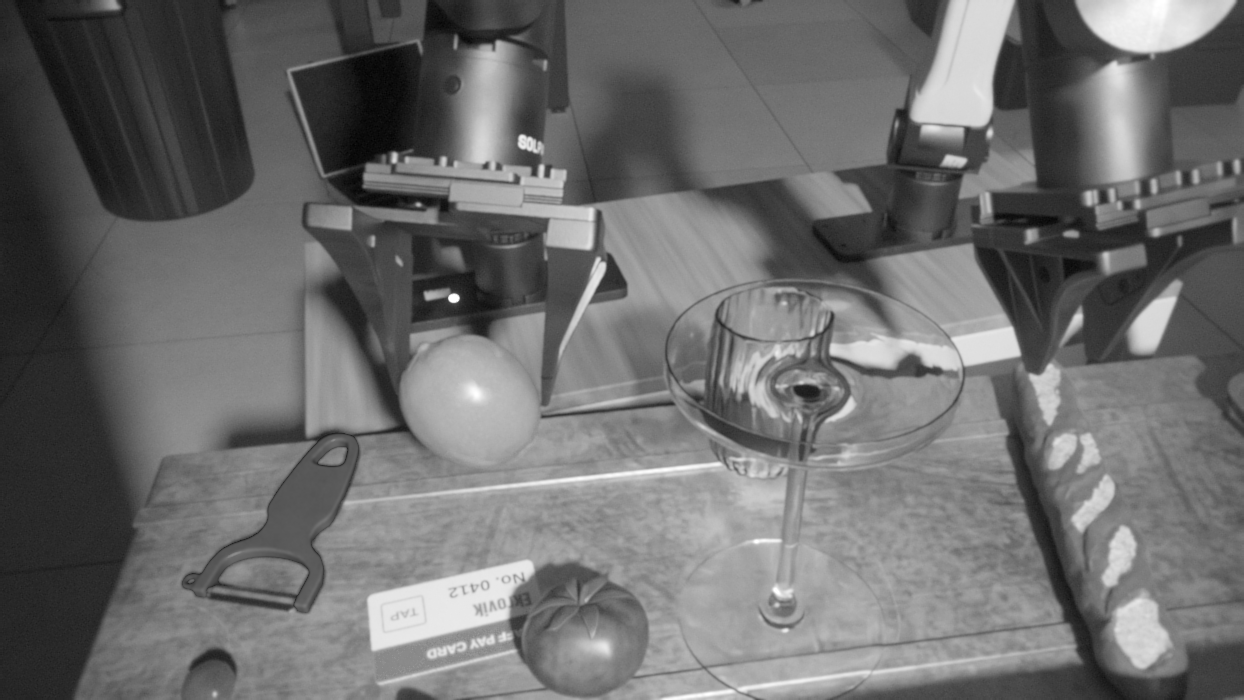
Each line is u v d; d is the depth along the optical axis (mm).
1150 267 449
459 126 393
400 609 478
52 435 1871
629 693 435
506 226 408
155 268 2385
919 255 891
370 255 399
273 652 459
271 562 505
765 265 879
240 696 440
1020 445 574
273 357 2074
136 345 2115
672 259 890
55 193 2730
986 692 437
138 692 442
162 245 2479
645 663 452
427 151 398
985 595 483
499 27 375
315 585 483
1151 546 508
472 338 443
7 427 1892
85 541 1643
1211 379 624
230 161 2618
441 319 794
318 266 886
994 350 834
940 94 776
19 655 1455
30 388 1993
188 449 1833
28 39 3858
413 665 451
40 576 1581
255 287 2308
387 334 432
